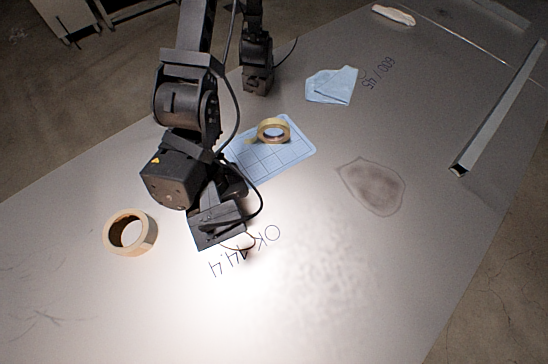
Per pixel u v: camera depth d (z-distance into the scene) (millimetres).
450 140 676
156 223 519
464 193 591
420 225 544
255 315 444
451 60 877
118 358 398
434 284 481
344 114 704
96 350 401
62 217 517
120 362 395
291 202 560
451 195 586
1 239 484
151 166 262
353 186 587
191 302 449
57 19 1803
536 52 899
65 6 1792
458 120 718
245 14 513
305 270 487
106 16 2065
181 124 268
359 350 421
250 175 587
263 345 420
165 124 276
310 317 445
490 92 798
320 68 804
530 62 854
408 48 897
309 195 570
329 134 664
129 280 462
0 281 443
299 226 532
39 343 398
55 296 439
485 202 581
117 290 452
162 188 268
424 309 457
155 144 624
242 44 565
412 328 440
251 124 670
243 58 593
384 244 520
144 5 2228
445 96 770
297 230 528
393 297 467
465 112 738
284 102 717
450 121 714
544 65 925
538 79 866
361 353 418
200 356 407
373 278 484
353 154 634
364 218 548
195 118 255
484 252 517
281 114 688
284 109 703
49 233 498
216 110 288
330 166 613
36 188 548
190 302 449
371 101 737
